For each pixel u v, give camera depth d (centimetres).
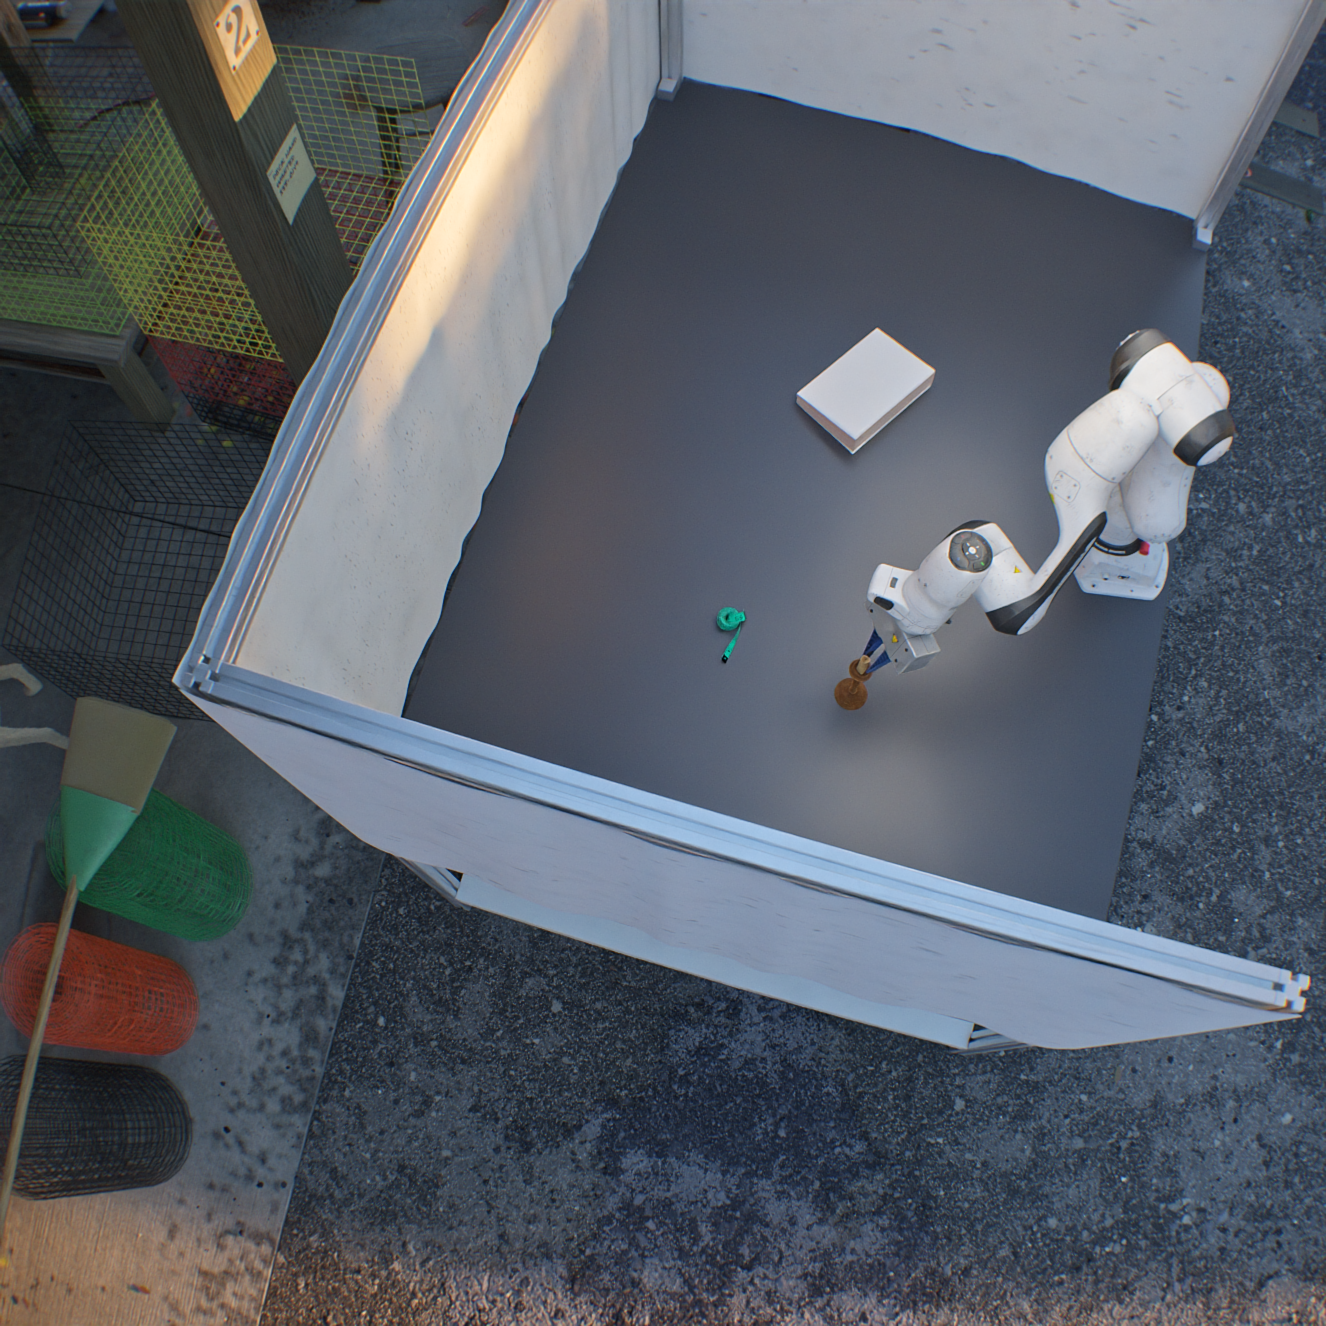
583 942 306.2
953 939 134.3
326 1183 287.9
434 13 397.7
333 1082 295.4
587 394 246.0
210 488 341.8
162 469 343.9
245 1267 280.8
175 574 334.2
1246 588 333.9
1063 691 228.6
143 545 336.9
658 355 248.6
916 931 137.1
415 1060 297.3
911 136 266.8
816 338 250.0
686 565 235.4
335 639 184.1
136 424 348.5
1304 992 300.9
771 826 221.3
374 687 207.8
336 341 149.0
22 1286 276.0
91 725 250.7
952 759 224.8
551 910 285.4
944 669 229.7
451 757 134.0
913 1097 295.1
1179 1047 297.6
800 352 249.0
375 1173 288.9
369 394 169.4
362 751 134.6
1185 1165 288.6
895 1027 277.7
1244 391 352.8
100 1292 276.8
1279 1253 280.6
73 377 341.9
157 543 336.8
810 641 231.2
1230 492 342.6
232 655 139.8
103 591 328.5
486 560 235.7
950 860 219.6
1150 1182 287.6
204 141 171.2
